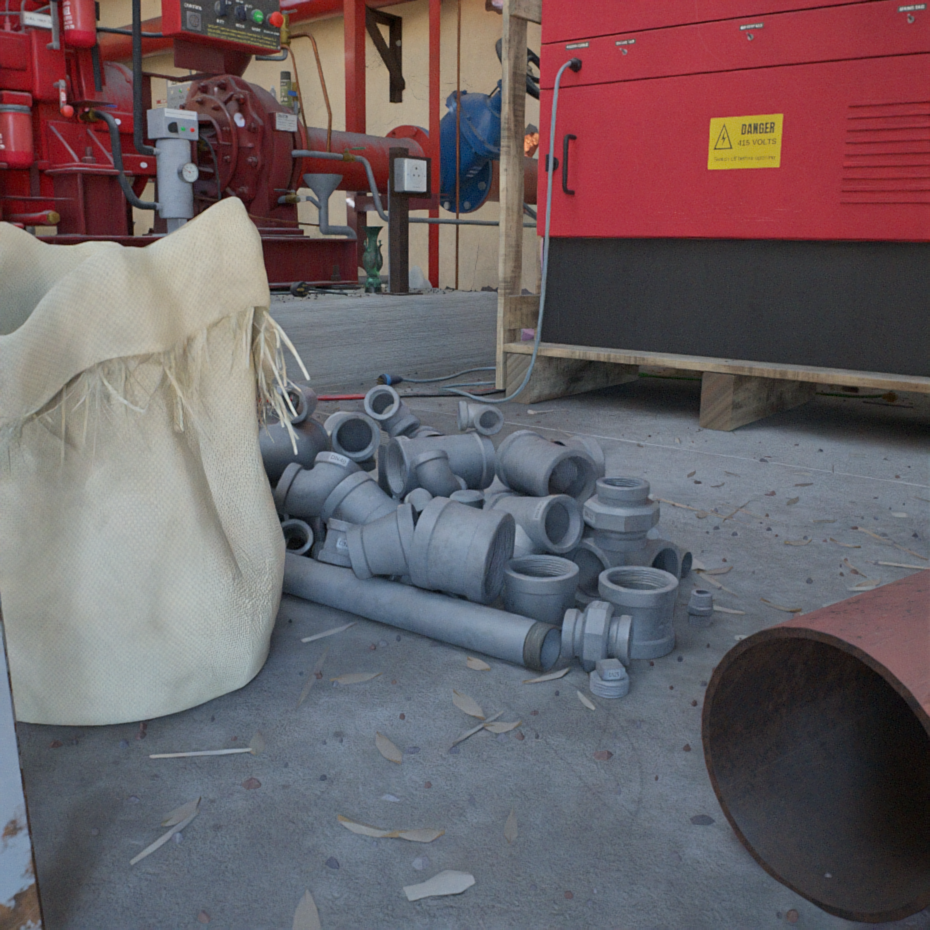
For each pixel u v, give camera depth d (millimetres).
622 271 2084
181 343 688
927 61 1600
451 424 1948
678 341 2030
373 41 4623
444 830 583
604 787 640
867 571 1078
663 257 2016
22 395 653
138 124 2390
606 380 2471
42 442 682
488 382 2506
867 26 1650
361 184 3479
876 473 1559
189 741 693
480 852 569
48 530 674
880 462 1642
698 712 746
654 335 2063
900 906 475
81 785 632
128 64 6244
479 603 877
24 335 636
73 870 544
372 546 896
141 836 578
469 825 596
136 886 531
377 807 614
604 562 933
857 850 564
